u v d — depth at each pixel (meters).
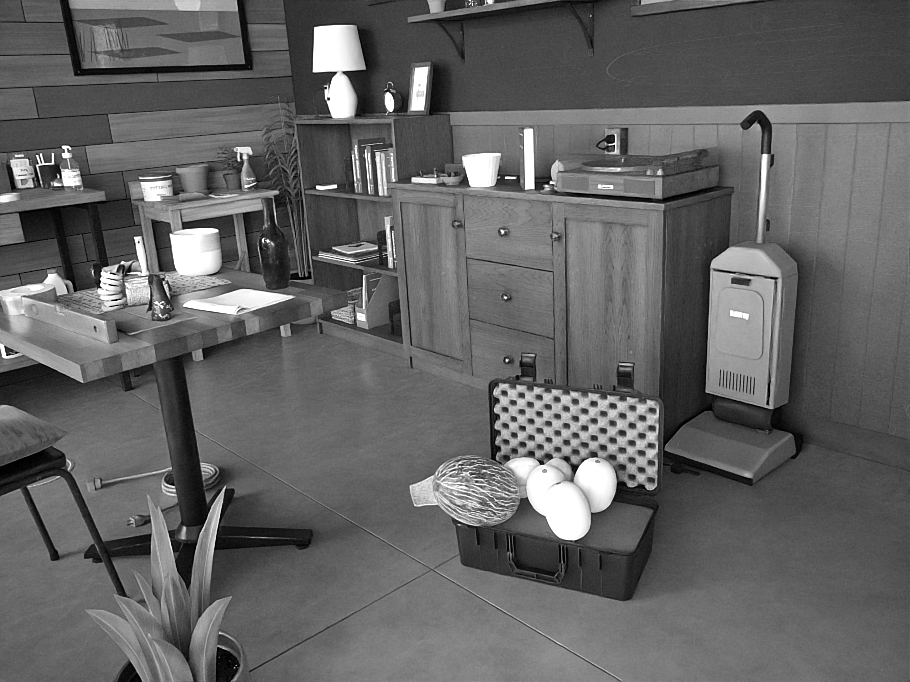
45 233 3.877
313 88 4.466
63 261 3.894
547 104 3.297
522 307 3.111
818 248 2.629
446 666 1.840
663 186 2.528
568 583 2.072
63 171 3.427
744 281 2.538
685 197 2.623
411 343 3.705
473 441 2.982
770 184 2.693
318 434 3.122
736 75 2.688
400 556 2.280
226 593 2.159
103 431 3.273
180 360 2.167
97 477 2.873
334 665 1.865
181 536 2.284
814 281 2.667
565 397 2.253
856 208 2.512
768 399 2.661
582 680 1.774
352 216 4.401
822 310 2.670
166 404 2.176
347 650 1.912
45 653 1.967
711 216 2.742
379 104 4.082
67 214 3.927
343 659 1.883
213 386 3.708
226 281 2.322
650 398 2.145
